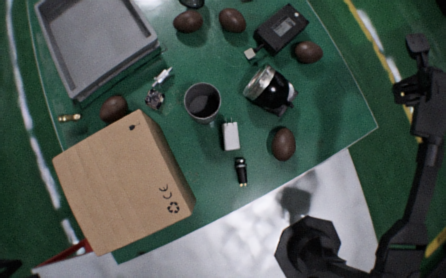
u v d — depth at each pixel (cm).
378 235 146.9
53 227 134.3
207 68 70.1
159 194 46.4
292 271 75.9
